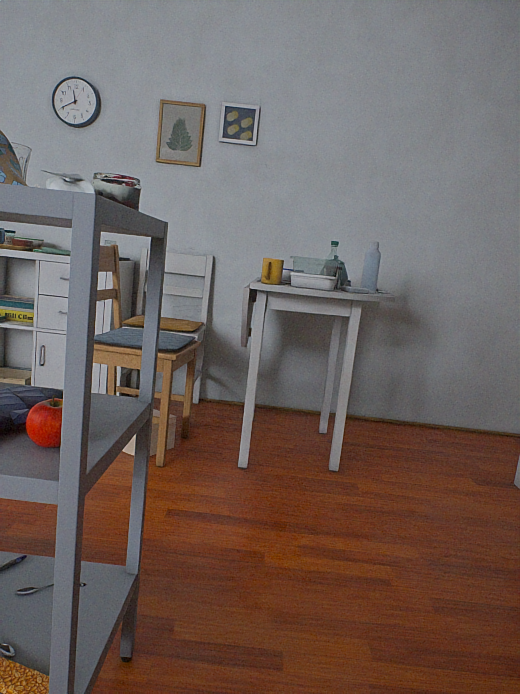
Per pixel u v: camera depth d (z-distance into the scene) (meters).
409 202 2.892
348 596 1.382
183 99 2.837
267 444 2.476
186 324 2.673
